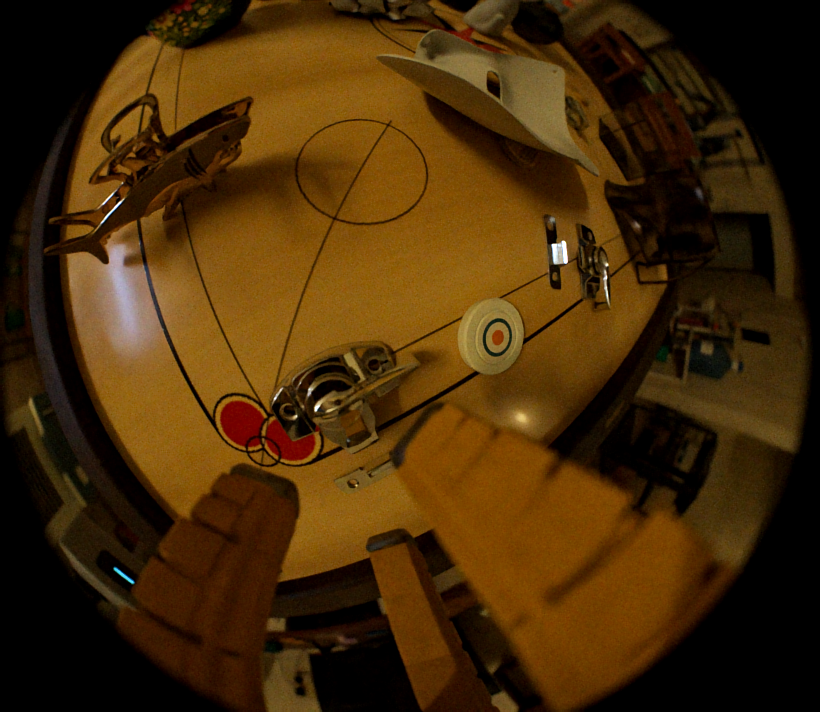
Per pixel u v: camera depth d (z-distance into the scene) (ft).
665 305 0.701
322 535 0.366
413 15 0.192
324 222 0.296
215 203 0.236
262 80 0.195
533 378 0.457
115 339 0.196
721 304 3.043
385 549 0.194
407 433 0.187
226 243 0.256
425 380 0.378
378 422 0.364
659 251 0.419
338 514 0.369
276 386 0.309
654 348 0.643
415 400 0.378
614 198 0.469
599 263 0.421
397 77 0.271
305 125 0.252
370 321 0.338
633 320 0.625
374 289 0.333
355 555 0.399
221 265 0.259
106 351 0.187
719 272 4.219
